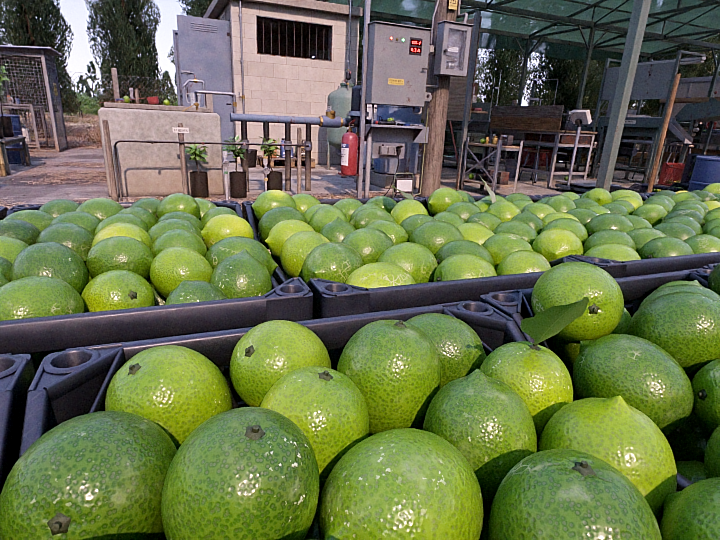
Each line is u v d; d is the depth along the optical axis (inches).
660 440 9.83
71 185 179.72
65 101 419.45
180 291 16.77
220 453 7.19
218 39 268.56
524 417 10.37
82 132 489.82
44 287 15.74
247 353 12.09
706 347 14.17
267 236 29.53
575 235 27.23
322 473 9.68
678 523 8.36
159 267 19.64
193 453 7.36
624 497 7.60
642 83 267.69
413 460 8.18
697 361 14.42
